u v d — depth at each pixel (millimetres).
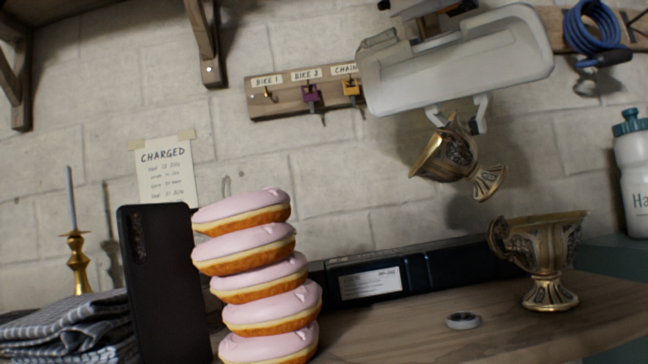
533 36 267
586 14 542
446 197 575
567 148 584
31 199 560
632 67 596
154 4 581
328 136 576
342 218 570
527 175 580
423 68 341
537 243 279
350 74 534
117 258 559
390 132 578
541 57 274
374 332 320
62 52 574
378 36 357
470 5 397
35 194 560
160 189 565
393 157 576
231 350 260
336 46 583
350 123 578
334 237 568
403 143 578
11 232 556
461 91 330
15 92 531
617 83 593
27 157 563
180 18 581
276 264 272
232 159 571
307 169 572
